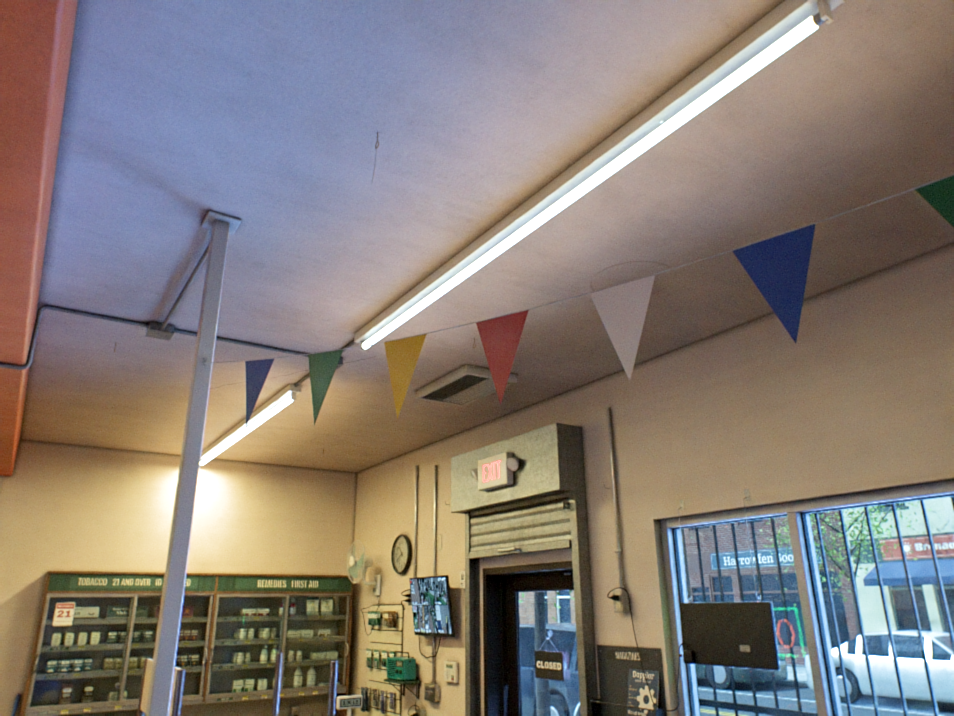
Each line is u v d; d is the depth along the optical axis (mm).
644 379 3819
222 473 6195
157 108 1857
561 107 1868
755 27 1599
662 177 2179
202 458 5966
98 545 5516
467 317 3221
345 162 2090
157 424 5033
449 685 4888
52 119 1492
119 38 1628
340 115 1890
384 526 6185
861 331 2838
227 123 1917
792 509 3008
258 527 6233
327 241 2540
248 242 2542
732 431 3278
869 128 1963
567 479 4004
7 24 1223
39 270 2462
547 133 1971
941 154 2081
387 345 1715
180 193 2238
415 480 5795
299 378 4055
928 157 2094
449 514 5291
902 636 14195
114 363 3777
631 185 2219
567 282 2882
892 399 2688
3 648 5011
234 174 2143
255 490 6312
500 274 2807
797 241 1176
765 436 3125
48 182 1853
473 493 4694
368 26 1602
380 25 1599
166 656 1918
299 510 6481
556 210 2193
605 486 3928
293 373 3967
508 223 2364
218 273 2315
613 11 1568
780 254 1188
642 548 3617
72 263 2683
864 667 14512
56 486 5474
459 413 4824
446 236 2514
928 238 2561
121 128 1933
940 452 2513
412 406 4644
